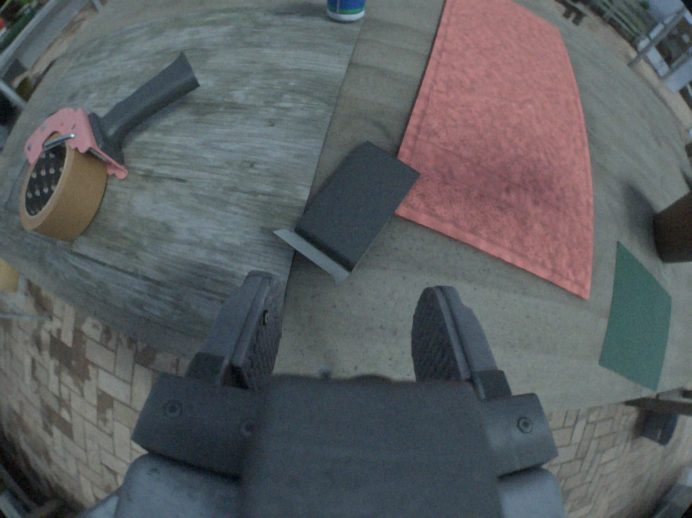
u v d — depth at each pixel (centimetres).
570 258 21.0
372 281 20.0
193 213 20.0
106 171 19.5
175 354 18.1
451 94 23.6
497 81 24.7
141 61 23.5
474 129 22.8
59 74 23.9
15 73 39.0
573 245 21.3
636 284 21.6
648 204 24.5
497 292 20.4
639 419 91.8
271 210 20.4
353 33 25.0
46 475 63.5
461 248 20.9
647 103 32.0
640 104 30.9
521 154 22.7
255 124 21.8
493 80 24.6
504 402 5.4
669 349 20.3
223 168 20.9
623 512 73.1
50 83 23.5
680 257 18.7
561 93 25.8
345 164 21.7
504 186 21.8
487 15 28.4
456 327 8.5
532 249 20.9
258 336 8.2
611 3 179.0
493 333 19.8
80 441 76.2
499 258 20.8
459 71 24.4
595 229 22.4
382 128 22.6
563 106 25.2
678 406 52.9
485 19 27.9
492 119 23.3
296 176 21.0
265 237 20.0
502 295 20.4
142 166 20.6
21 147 20.6
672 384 19.3
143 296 18.5
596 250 21.9
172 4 26.8
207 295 18.9
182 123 21.6
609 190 23.8
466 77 24.3
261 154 21.3
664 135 30.4
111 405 83.5
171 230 19.7
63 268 18.2
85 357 86.7
